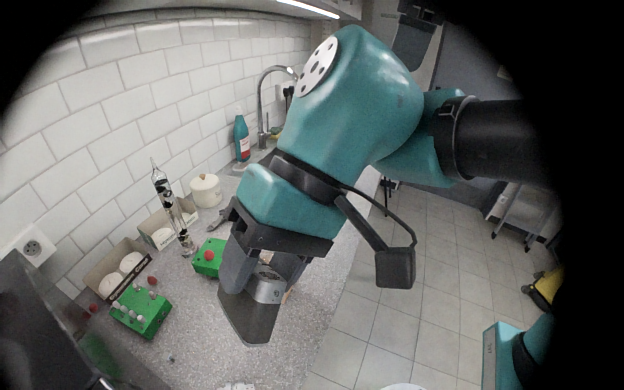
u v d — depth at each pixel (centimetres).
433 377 106.7
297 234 18.1
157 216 65.0
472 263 156.8
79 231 47.8
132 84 46.0
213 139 80.0
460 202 210.6
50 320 18.2
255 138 104.7
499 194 168.8
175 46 50.9
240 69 77.1
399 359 116.6
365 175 82.2
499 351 41.9
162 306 45.6
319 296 49.1
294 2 50.3
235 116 85.9
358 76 11.5
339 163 14.8
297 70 115.8
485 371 43.7
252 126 98.9
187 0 39.4
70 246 46.6
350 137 13.9
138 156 56.0
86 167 44.4
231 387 35.2
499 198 167.6
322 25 122.4
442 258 162.8
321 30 124.0
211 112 74.0
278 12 76.1
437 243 173.9
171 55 51.2
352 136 13.9
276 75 99.7
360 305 142.4
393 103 12.7
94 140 43.9
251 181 16.8
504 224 180.5
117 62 40.2
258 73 87.4
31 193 35.0
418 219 195.2
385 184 179.4
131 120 50.1
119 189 54.5
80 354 16.1
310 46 118.3
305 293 49.9
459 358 111.0
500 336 44.1
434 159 13.7
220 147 85.1
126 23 37.0
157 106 54.9
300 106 14.6
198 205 73.0
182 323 46.4
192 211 69.3
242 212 17.4
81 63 33.6
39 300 19.8
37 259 37.5
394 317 134.5
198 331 45.0
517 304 127.0
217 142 82.8
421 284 148.8
